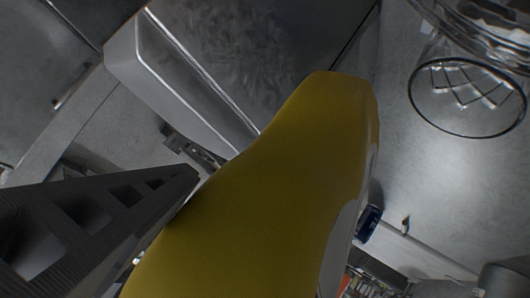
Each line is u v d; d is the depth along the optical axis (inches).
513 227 15.44
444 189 17.71
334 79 4.79
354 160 3.42
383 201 28.07
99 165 97.06
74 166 84.69
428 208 22.09
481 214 16.91
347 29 38.67
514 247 17.39
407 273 58.93
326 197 2.39
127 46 25.13
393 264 59.94
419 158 16.74
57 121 71.46
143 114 104.42
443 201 19.23
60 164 77.64
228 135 30.65
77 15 44.60
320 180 2.57
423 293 57.27
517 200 13.08
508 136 10.22
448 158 14.59
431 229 25.74
